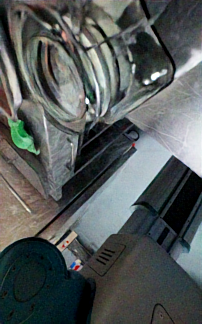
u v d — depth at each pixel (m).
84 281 0.229
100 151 1.061
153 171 1.556
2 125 0.619
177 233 0.461
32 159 0.575
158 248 0.240
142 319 0.200
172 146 0.159
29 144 0.453
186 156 0.155
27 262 0.195
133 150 1.202
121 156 1.162
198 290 0.233
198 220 0.499
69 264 10.652
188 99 0.122
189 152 0.150
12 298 0.176
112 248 0.294
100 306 0.194
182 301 0.220
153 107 0.147
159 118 0.150
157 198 0.489
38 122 0.363
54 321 0.181
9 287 0.178
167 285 0.221
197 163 0.151
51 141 0.412
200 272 2.137
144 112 0.157
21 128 0.410
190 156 0.152
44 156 0.502
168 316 0.208
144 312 0.203
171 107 0.136
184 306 0.219
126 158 1.156
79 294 0.205
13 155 0.671
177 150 0.158
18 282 0.182
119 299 0.199
